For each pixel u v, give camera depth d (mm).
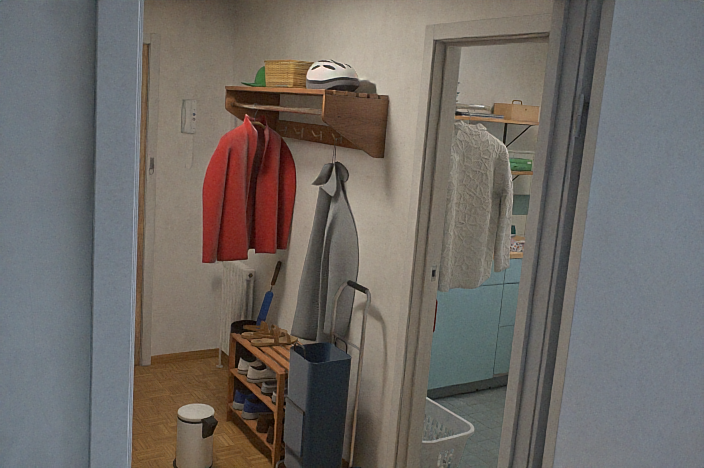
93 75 1028
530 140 5178
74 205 1048
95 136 1034
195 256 4642
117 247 1079
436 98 2824
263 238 3749
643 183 1546
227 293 4466
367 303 3077
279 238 3863
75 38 1007
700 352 1695
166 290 4582
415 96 2898
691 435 1736
